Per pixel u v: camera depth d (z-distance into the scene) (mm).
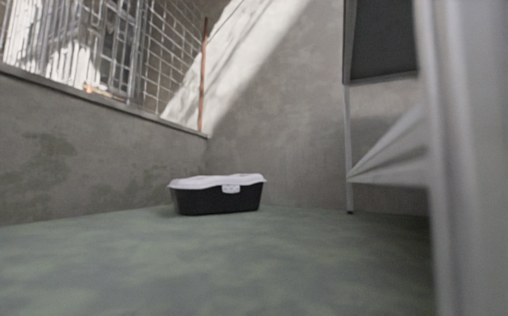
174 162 1455
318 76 1485
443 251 78
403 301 317
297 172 1463
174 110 2014
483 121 62
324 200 1369
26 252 481
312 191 1407
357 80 1216
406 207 1188
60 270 394
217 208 1028
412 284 371
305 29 1569
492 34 64
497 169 60
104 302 298
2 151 716
